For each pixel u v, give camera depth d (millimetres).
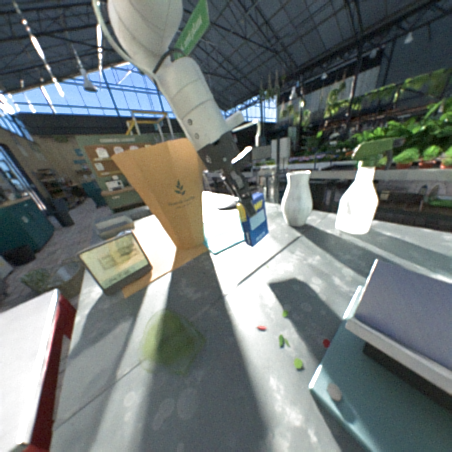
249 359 203
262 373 189
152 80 224
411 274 171
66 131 8252
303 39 7030
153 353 224
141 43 203
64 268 1845
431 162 1686
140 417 168
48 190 6033
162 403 176
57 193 6306
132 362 218
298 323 237
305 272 332
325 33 6654
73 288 1603
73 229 3809
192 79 214
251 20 6592
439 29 8654
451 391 92
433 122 4058
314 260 363
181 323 262
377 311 177
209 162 272
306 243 431
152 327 261
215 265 393
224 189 4389
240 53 8197
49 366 262
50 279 1647
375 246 381
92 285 383
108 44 7417
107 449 152
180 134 11734
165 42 210
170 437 153
